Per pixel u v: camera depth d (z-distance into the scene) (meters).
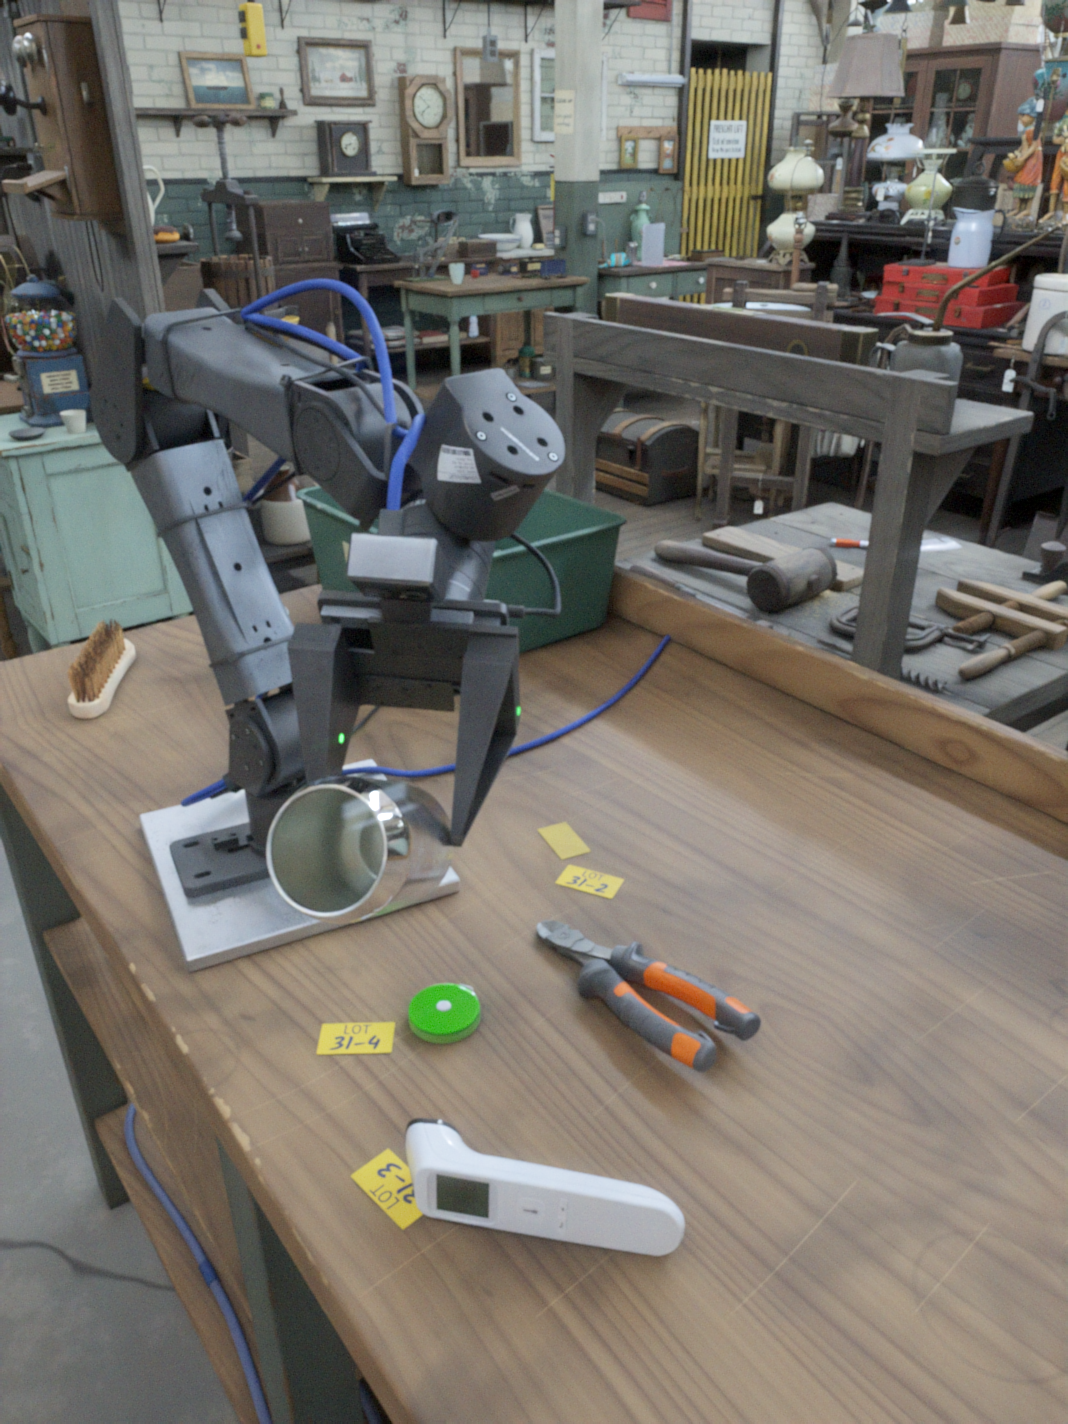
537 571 1.250
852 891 0.883
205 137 6.375
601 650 1.306
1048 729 2.914
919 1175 0.640
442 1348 0.549
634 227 6.413
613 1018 0.756
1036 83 4.610
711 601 1.637
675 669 1.258
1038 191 4.879
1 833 1.334
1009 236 4.447
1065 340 3.639
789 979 0.791
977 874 0.903
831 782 1.034
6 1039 1.920
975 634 1.542
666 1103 0.689
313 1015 0.760
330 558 1.405
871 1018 0.755
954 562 1.806
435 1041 0.734
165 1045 0.771
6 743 1.109
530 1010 0.764
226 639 0.812
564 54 5.572
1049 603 1.568
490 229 7.727
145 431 0.790
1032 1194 0.628
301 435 0.648
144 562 3.028
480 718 0.547
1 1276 1.517
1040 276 3.750
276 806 0.866
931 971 0.798
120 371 0.769
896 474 1.143
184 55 6.127
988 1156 0.652
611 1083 0.704
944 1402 0.525
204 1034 0.744
